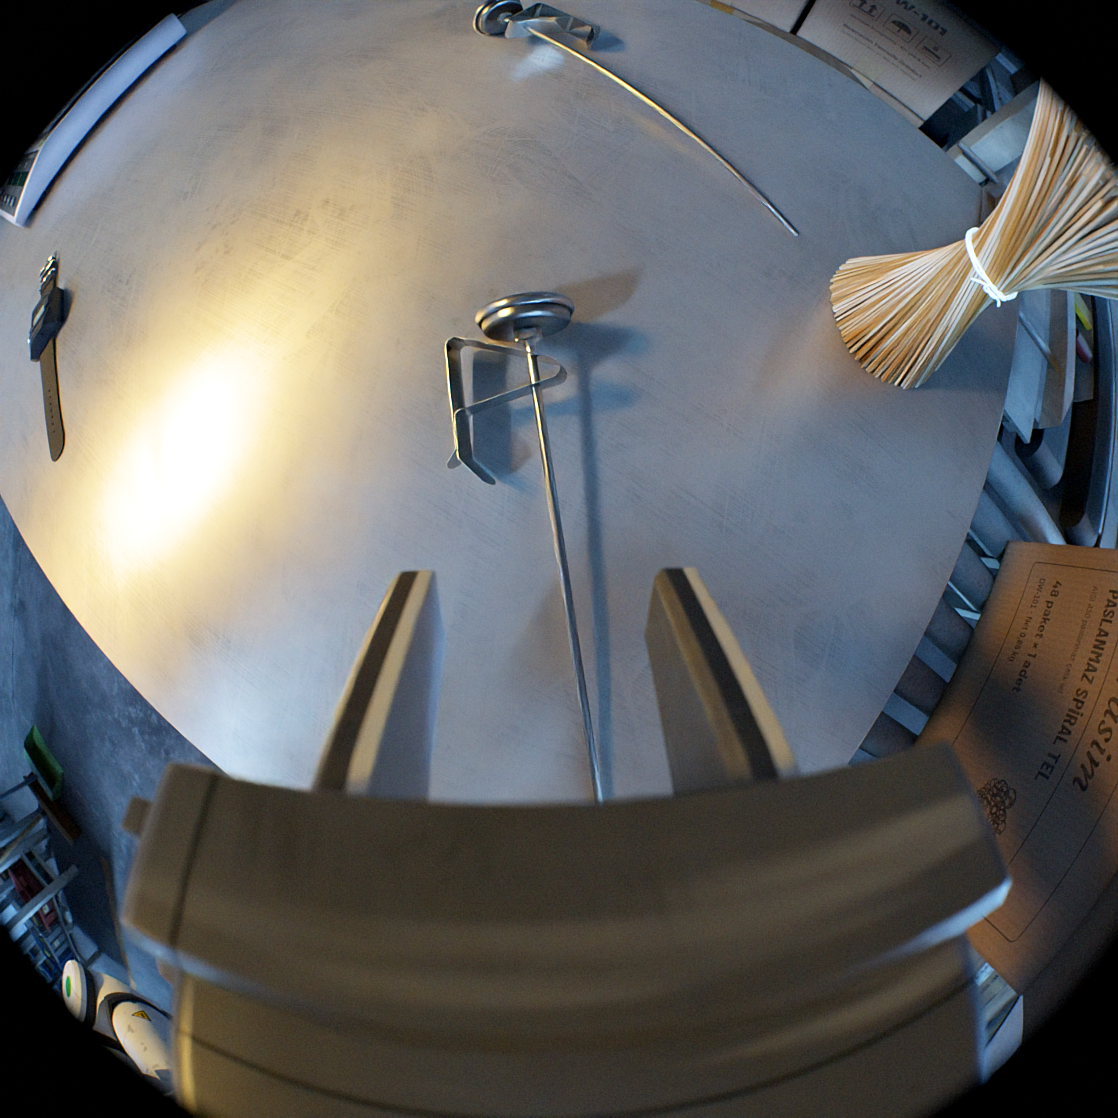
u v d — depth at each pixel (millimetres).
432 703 94
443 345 218
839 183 217
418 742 80
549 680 230
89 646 1013
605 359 221
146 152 189
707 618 87
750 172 215
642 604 229
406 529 223
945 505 232
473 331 218
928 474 231
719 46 205
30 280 188
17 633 990
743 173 215
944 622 448
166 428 213
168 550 218
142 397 211
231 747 226
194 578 220
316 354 215
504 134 209
